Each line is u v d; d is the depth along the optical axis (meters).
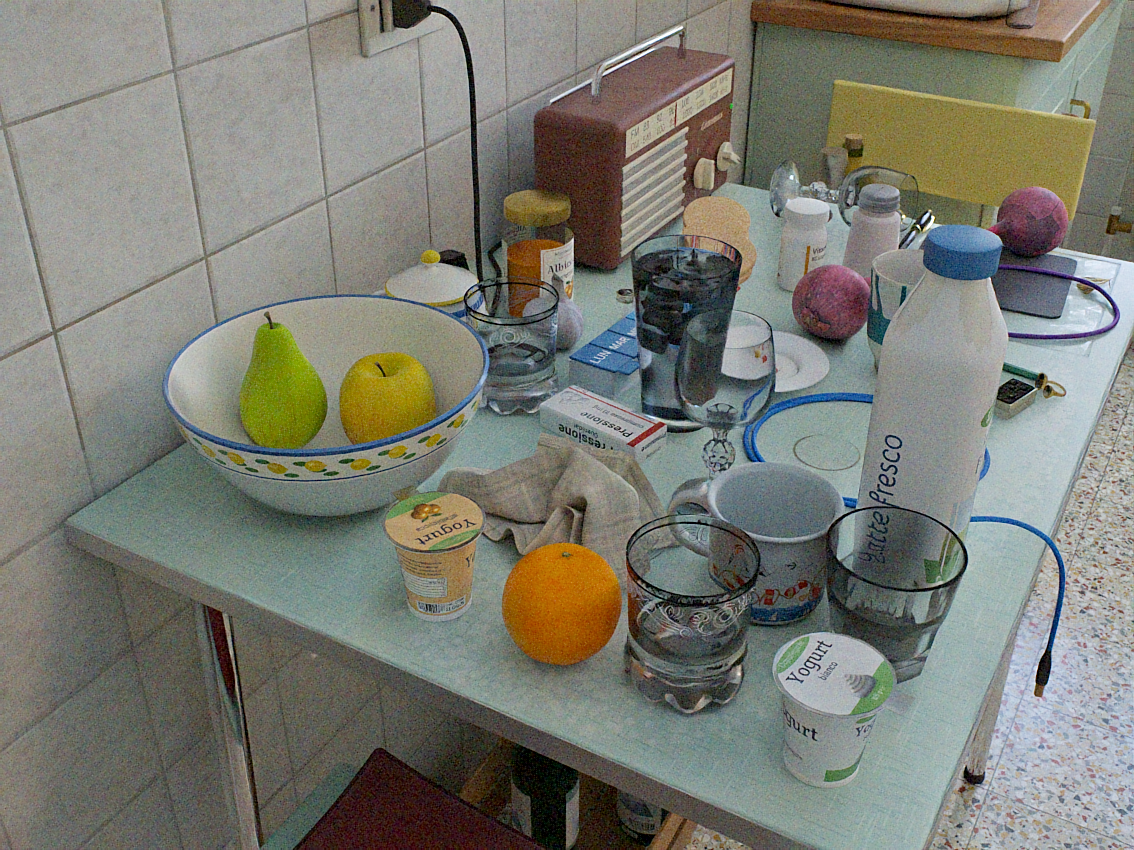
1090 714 1.786
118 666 1.019
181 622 1.073
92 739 1.015
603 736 0.730
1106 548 2.122
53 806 0.996
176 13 0.888
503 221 1.367
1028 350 1.141
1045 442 1.006
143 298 0.934
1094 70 2.333
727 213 1.299
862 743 0.681
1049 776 1.686
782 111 1.892
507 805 1.643
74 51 0.821
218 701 1.030
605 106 1.234
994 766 1.701
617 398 1.066
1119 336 1.165
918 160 1.734
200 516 0.918
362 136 1.111
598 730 0.734
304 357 0.946
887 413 0.763
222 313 1.014
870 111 1.738
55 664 0.956
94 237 0.878
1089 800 1.650
